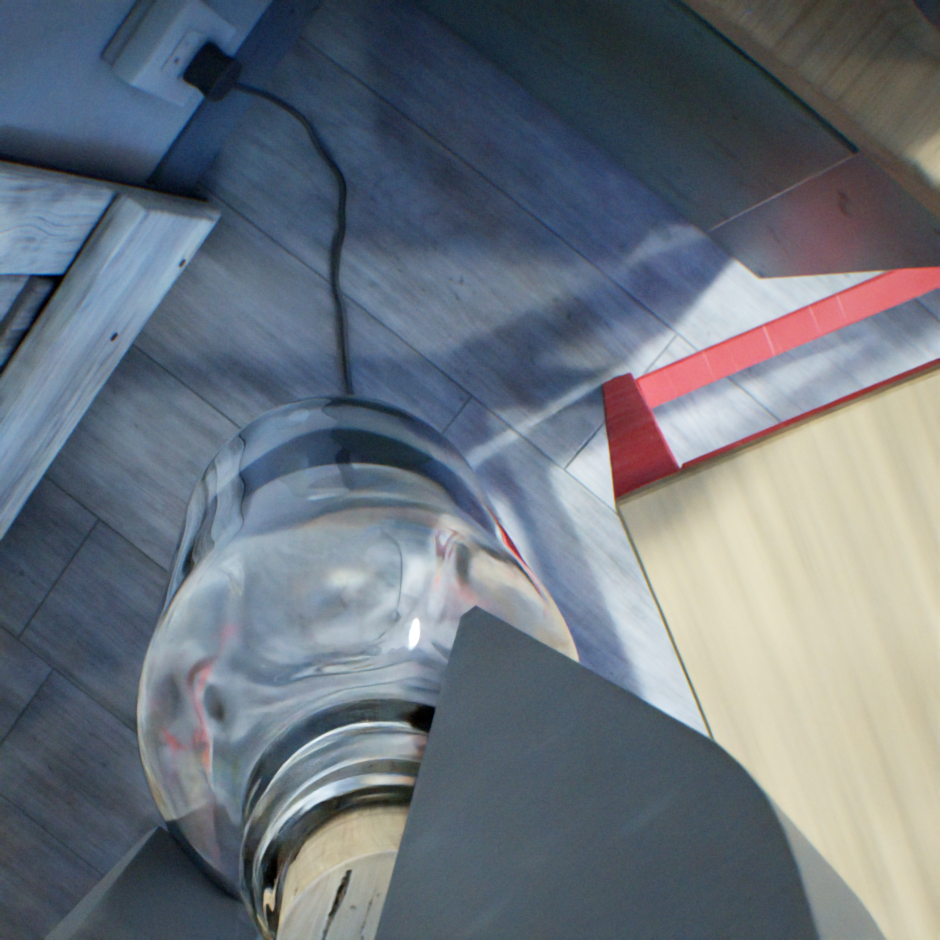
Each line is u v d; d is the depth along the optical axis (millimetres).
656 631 1252
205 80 880
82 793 1417
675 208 1038
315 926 84
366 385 1222
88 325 983
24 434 1039
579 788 56
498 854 57
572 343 1176
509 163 1132
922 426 476
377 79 1126
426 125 1133
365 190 1162
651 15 455
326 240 1183
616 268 1147
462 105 1122
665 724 55
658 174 886
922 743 516
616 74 631
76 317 945
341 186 1158
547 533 1239
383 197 1161
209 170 1178
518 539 1246
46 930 1484
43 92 802
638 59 552
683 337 1157
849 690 515
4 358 959
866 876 539
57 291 934
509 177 1136
